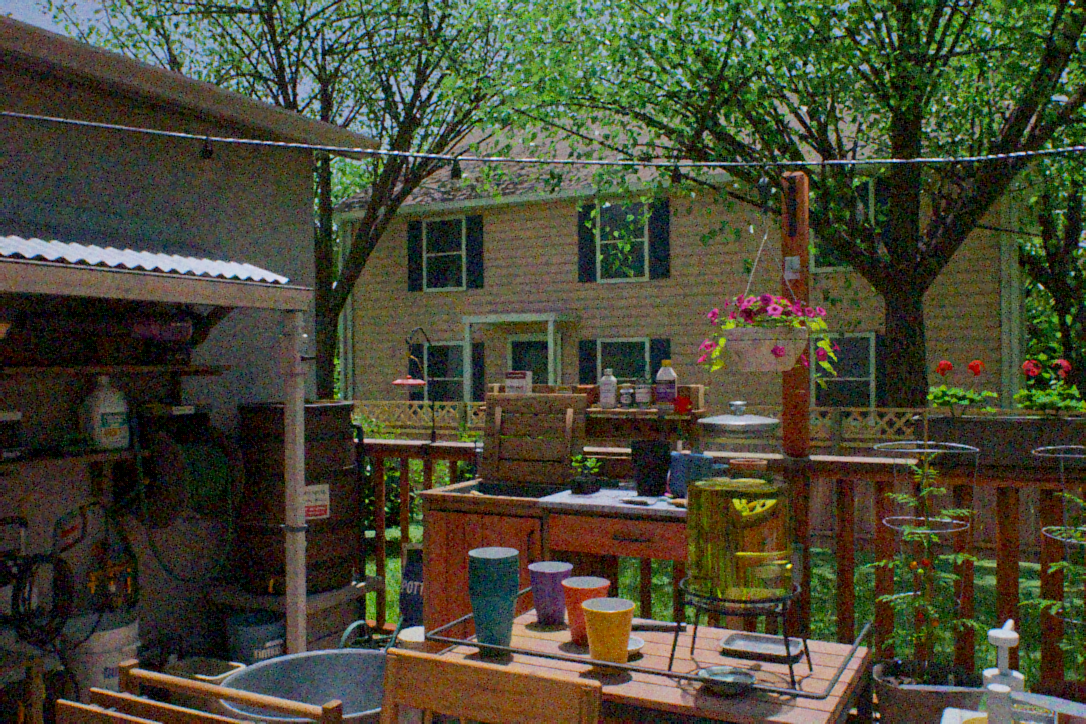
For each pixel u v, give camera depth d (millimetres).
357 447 4749
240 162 4645
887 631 3616
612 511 3422
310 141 4742
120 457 3712
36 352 3693
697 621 1768
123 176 4049
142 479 3764
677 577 4002
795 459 3744
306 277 5063
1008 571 3424
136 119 4109
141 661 4046
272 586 4182
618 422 4039
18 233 3306
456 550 3738
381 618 4734
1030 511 9055
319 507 4266
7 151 3592
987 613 7350
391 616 7548
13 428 3395
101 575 3946
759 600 1572
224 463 4071
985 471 3428
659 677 1670
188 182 4360
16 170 3624
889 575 3615
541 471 4022
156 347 3955
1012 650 3421
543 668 1725
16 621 3230
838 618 3754
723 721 1507
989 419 3565
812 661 1752
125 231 4051
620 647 1680
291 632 4029
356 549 4798
